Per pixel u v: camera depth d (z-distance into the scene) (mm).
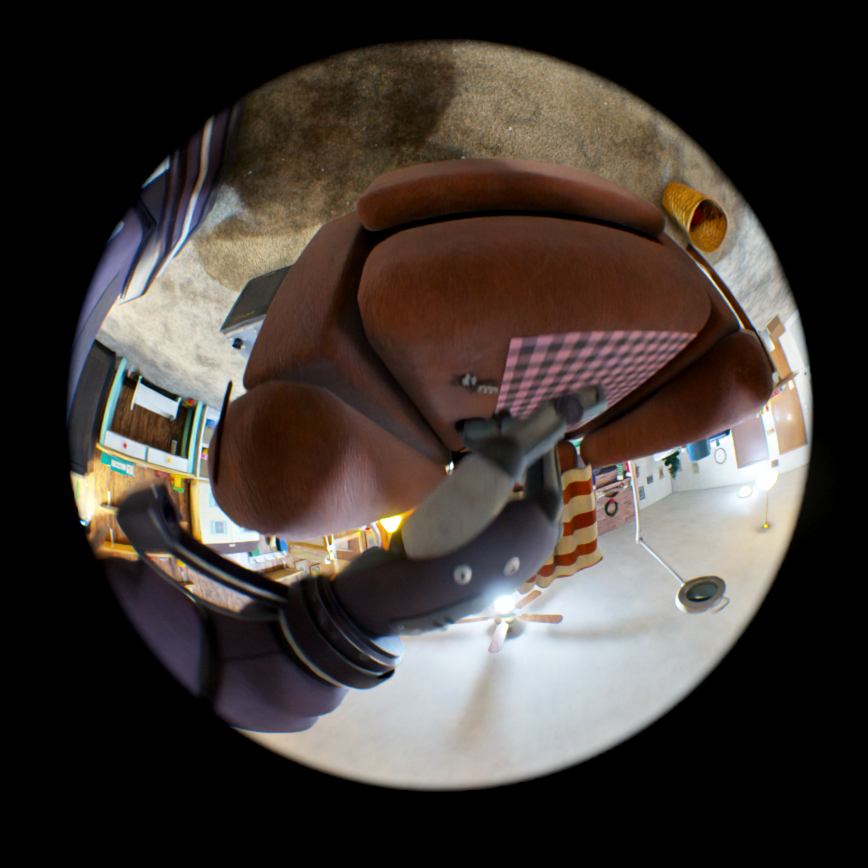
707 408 157
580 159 171
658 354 188
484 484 73
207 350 563
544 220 136
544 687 521
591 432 639
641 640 469
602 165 159
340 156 185
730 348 89
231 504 93
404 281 134
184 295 285
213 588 636
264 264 379
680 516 2053
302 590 58
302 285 193
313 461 118
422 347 167
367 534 3571
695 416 188
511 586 66
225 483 94
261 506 95
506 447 79
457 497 71
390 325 152
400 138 175
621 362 210
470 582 58
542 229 129
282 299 194
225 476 94
